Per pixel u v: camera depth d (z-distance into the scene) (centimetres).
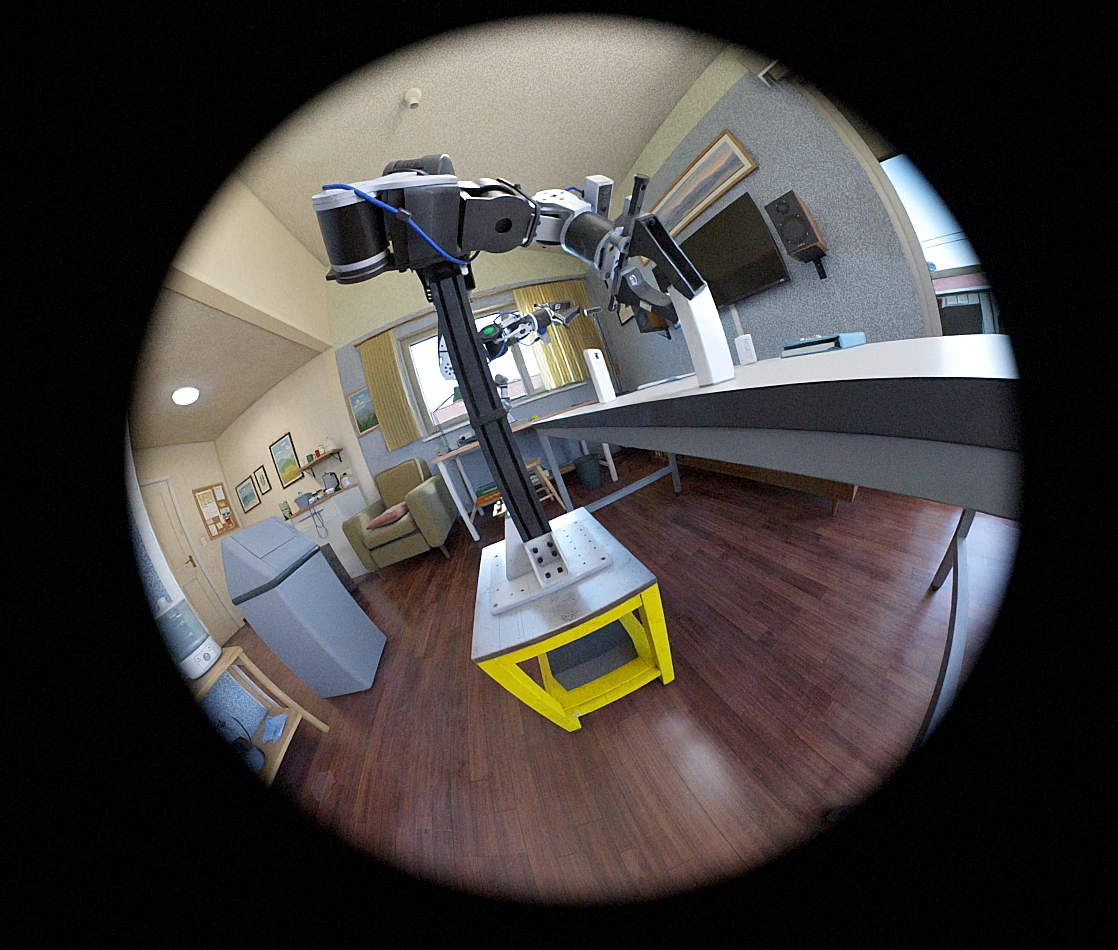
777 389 9.9
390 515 138.2
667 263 14.7
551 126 59.0
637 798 16.3
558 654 42.3
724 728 25.6
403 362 189.9
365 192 5.9
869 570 36.1
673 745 26.5
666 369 194.6
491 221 13.7
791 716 19.7
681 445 21.6
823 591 42.9
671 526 114.8
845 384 6.2
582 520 58.5
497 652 25.9
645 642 47.3
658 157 74.5
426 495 151.2
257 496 128.1
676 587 76.3
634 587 31.7
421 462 192.8
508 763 27.9
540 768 26.5
